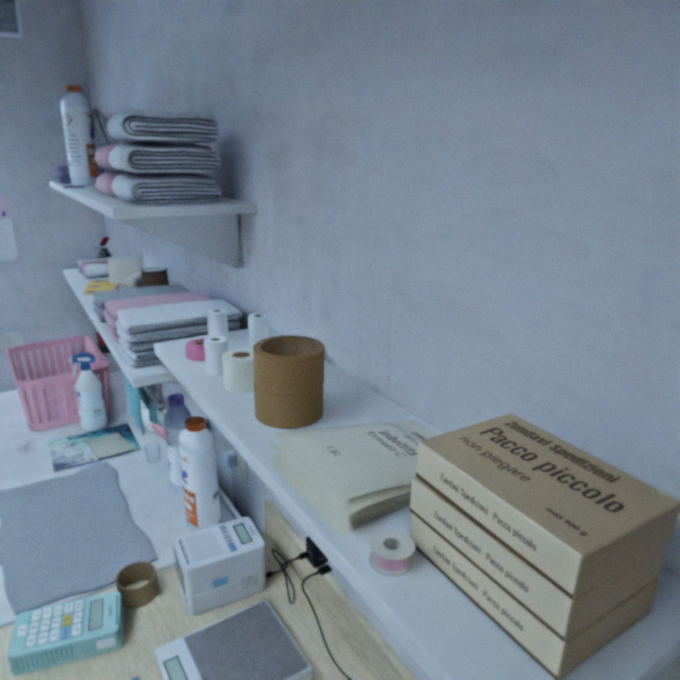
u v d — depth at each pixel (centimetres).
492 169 56.3
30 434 175.4
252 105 103.1
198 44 122.2
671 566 46.4
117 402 199.4
